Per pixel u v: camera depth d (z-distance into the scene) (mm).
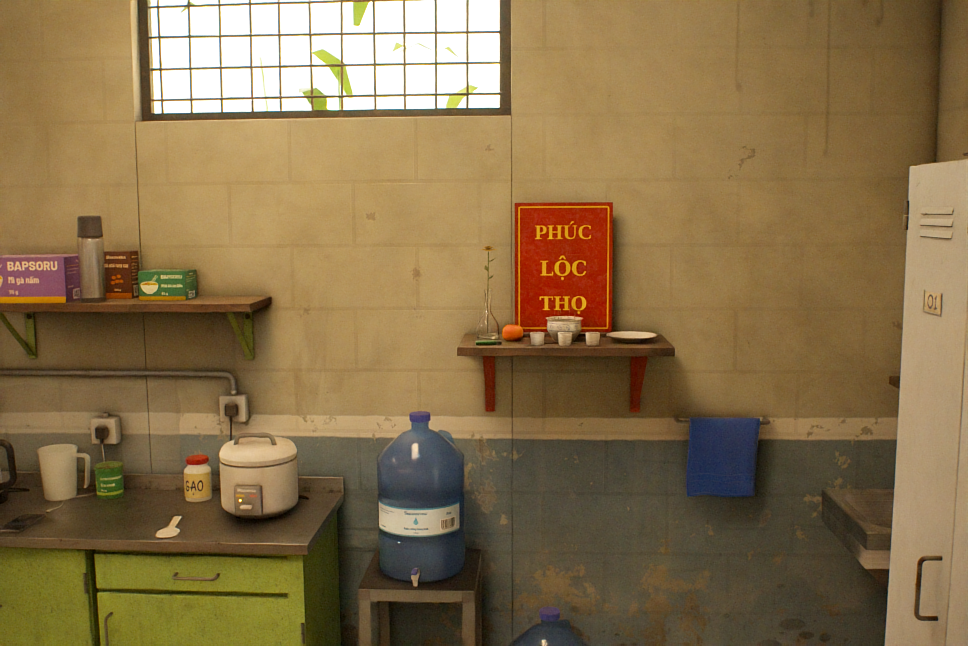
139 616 2706
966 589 1659
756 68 2888
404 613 3170
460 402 3070
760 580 3082
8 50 3020
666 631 3123
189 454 3148
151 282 2939
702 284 2978
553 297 2953
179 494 3093
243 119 3061
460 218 2999
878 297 2949
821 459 3022
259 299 2957
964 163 1675
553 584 3126
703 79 2902
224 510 2926
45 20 3001
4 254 3103
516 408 3062
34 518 2814
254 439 2886
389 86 4632
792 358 2989
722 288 2976
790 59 2878
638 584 3109
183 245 3063
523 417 3064
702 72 2899
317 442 3116
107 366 3128
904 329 1960
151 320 3100
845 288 2952
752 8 2867
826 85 2881
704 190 2942
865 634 3083
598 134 2941
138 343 3112
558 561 3116
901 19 2844
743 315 2982
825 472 3026
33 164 3061
